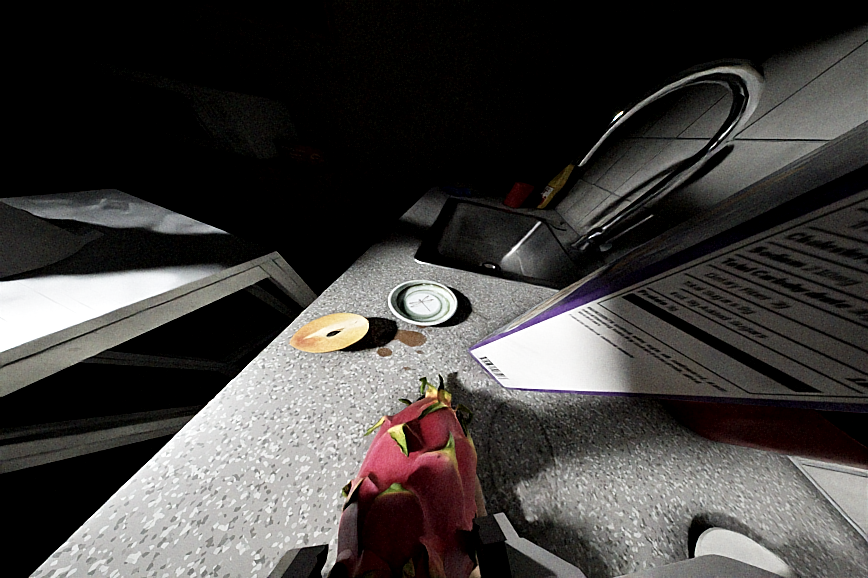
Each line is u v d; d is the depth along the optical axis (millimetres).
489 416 165
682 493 149
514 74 689
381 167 1067
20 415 604
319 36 670
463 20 606
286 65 761
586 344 87
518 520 122
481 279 318
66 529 480
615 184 527
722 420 167
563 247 493
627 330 71
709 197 316
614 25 495
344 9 623
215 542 97
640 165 469
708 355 57
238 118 711
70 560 87
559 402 185
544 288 330
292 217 1078
